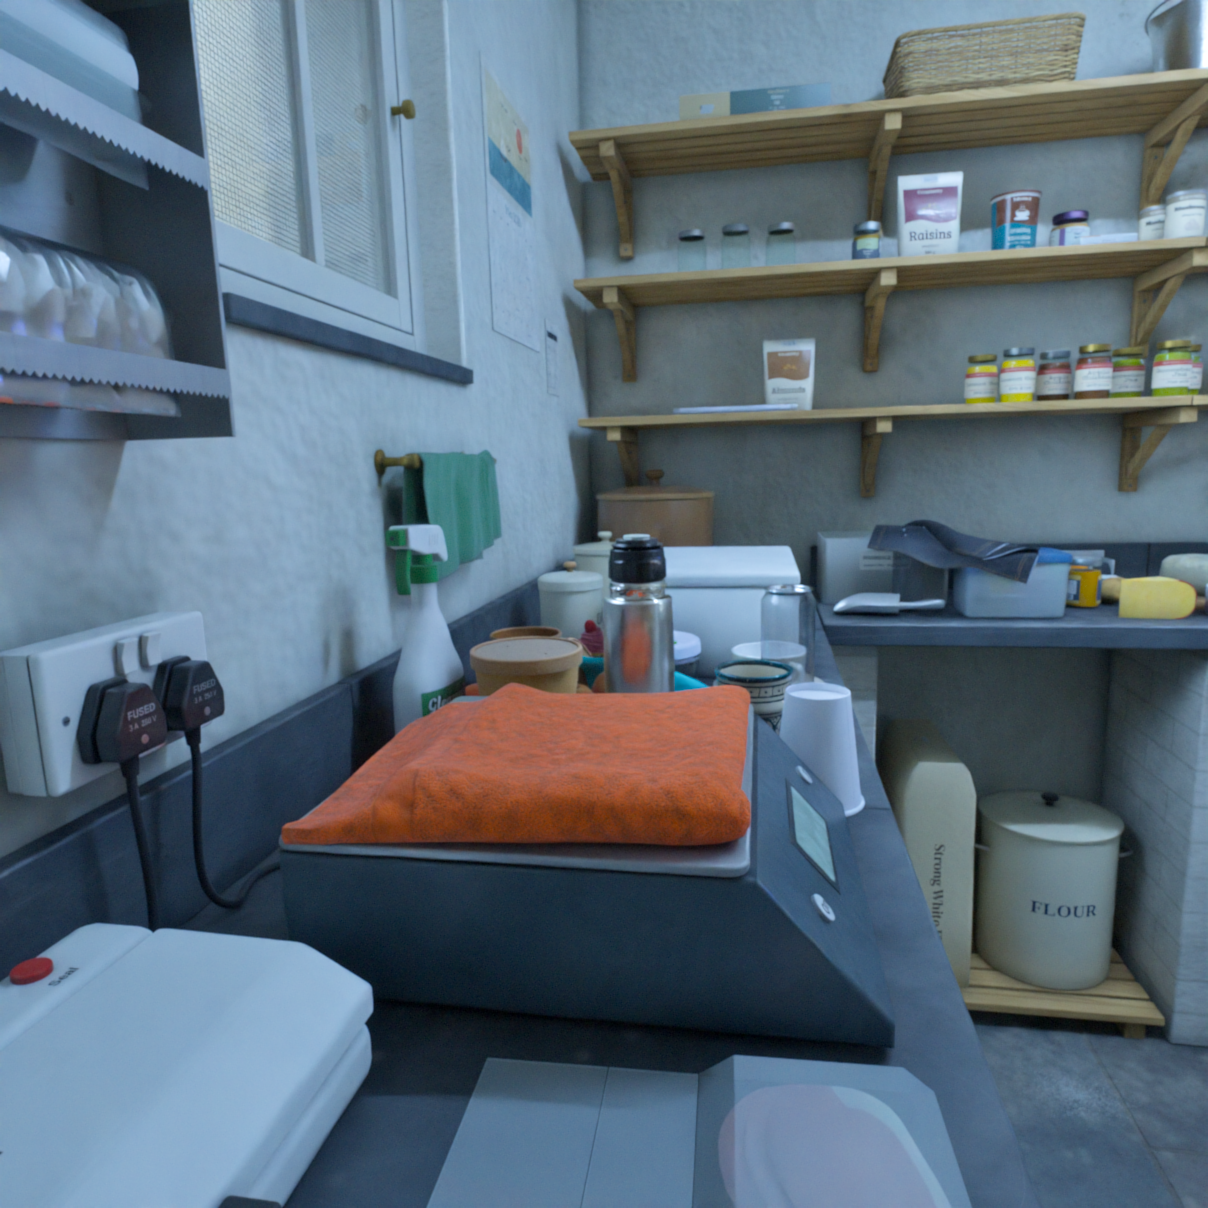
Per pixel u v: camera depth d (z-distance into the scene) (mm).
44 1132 316
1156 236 1772
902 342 2015
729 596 1252
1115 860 1825
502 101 1428
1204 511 1963
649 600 771
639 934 471
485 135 1340
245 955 429
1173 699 1744
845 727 771
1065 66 1639
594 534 2230
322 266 970
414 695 856
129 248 557
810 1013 461
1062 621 1638
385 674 944
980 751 2149
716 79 1988
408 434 1057
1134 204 1882
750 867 469
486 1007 497
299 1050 383
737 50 1970
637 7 1992
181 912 612
